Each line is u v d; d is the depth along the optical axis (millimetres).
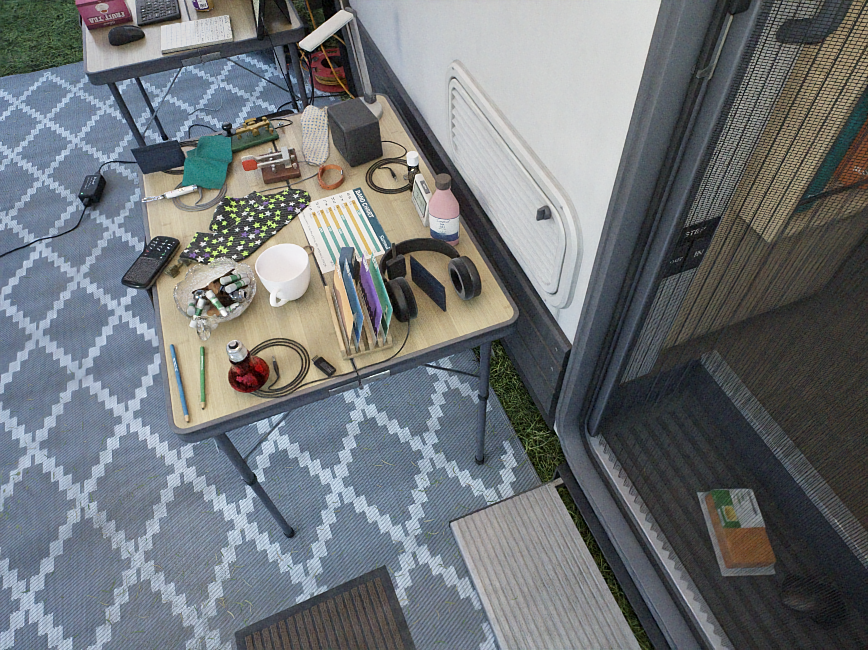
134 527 1546
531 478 1588
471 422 1696
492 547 1260
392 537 1507
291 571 1466
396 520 1533
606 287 832
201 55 1682
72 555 1509
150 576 1470
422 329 1045
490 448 1645
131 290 2056
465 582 1436
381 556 1480
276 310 1083
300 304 1090
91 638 1390
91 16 1743
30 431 1732
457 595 1419
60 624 1411
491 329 1039
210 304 1055
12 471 1657
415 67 1370
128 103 2769
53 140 2612
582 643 1146
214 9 1821
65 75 2949
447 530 1512
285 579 1455
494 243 1185
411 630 1376
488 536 1276
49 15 3325
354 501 1568
